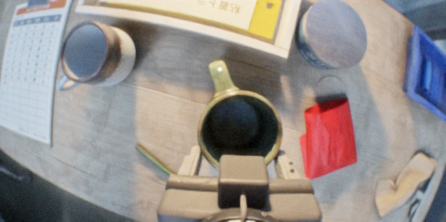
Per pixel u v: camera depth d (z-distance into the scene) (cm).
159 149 35.6
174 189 16.7
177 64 33.9
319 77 34.0
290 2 30.1
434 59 32.1
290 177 20.3
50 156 36.0
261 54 33.7
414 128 35.0
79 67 28.0
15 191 129.5
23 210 131.8
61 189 127.4
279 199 15.3
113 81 29.1
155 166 36.0
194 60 33.8
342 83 34.1
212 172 36.0
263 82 34.2
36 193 128.7
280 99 34.5
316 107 34.2
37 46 32.8
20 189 128.9
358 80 34.0
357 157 35.7
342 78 34.0
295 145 35.4
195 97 34.5
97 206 128.4
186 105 34.7
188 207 14.5
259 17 31.8
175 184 17.0
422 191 35.3
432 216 53.1
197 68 34.0
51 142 35.3
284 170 21.7
